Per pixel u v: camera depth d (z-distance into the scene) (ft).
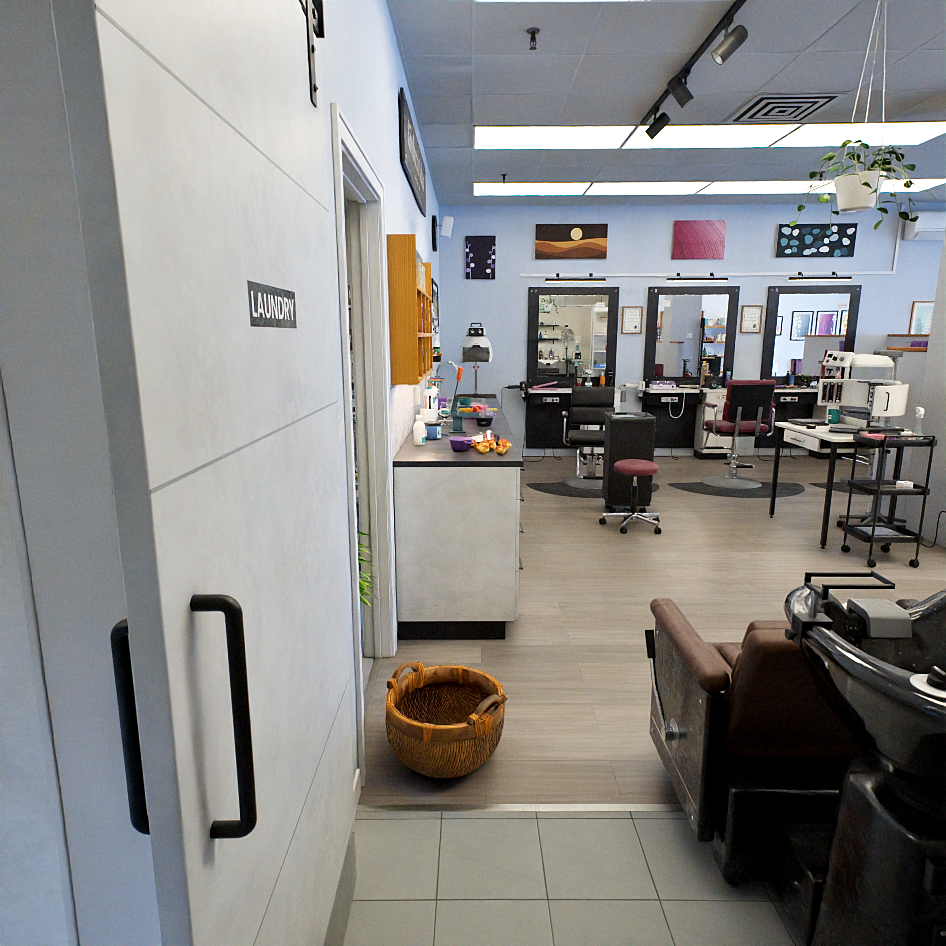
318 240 4.584
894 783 4.338
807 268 26.114
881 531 14.614
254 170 3.243
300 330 4.089
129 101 2.071
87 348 2.330
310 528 4.328
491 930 5.623
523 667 9.997
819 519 18.025
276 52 3.630
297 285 4.024
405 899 5.928
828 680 4.095
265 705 3.392
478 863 6.319
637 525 17.453
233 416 2.936
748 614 11.905
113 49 1.985
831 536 16.510
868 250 25.987
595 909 5.826
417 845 6.540
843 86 13.584
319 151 4.633
